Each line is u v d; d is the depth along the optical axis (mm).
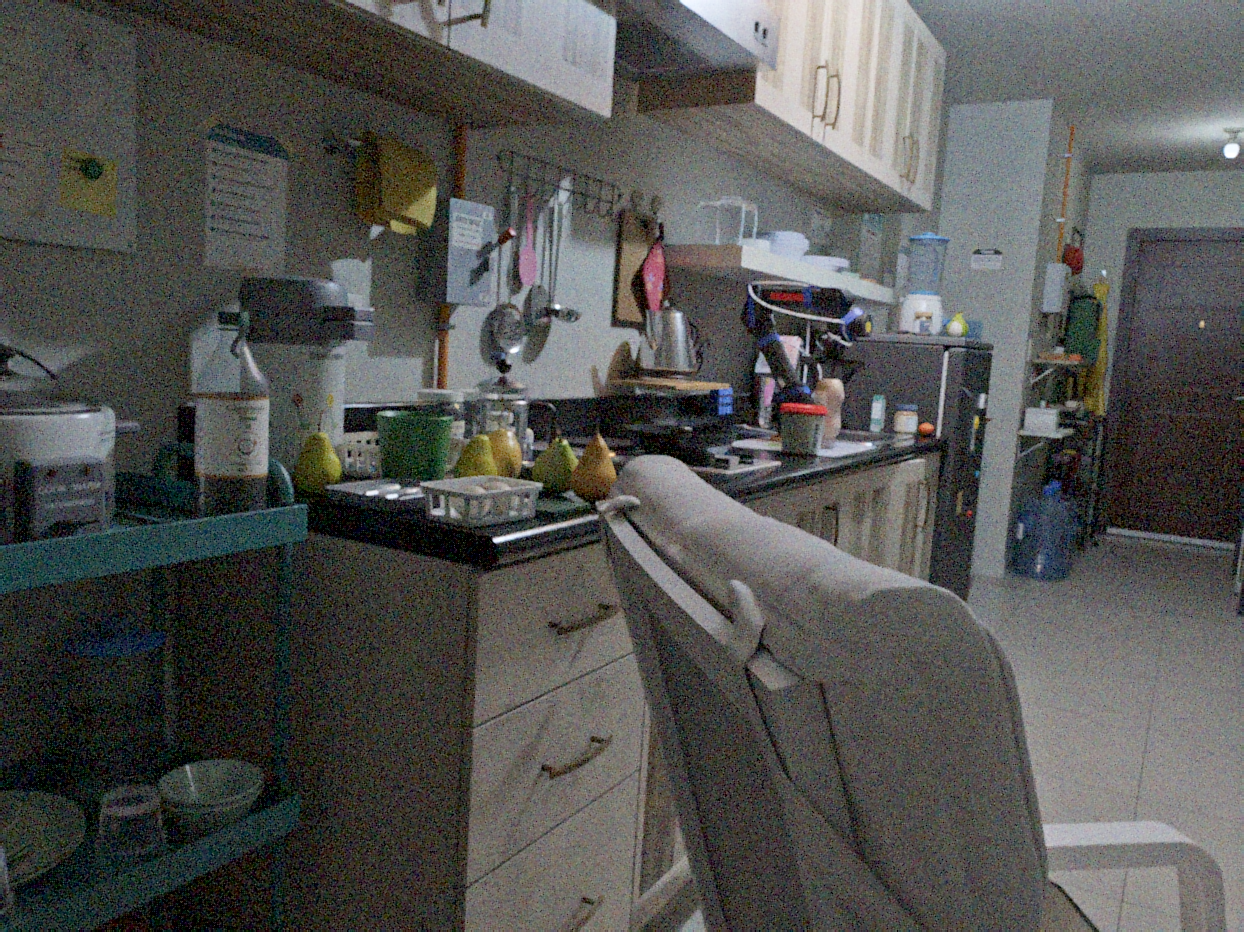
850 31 2835
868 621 431
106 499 1039
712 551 638
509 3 1515
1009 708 445
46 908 1044
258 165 1534
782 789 457
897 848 449
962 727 434
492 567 1190
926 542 3278
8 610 1280
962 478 3489
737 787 706
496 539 1183
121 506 1331
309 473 1373
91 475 1015
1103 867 1125
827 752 451
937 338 3312
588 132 2310
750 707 476
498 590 1232
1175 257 6555
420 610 1246
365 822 1323
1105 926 1984
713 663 542
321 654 1342
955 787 439
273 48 1464
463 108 1776
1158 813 2514
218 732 1464
